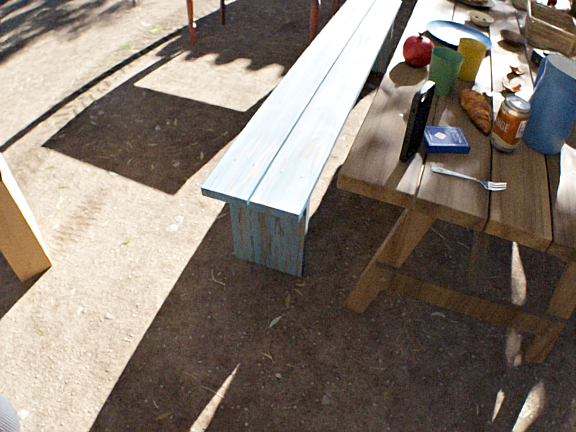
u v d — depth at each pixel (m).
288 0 3.389
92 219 1.688
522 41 1.246
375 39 1.857
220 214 1.722
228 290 1.488
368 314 1.433
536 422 1.132
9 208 1.270
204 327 1.387
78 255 1.561
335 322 1.413
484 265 1.224
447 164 0.795
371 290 1.327
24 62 2.745
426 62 1.028
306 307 1.451
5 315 1.355
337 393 1.243
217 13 3.172
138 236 1.635
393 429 1.160
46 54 2.804
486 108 0.873
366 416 1.191
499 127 0.798
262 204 1.137
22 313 1.370
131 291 1.467
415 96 0.685
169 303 1.443
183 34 2.892
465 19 1.361
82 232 1.639
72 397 1.179
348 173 0.768
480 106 0.872
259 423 1.174
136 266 1.540
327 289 1.501
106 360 1.281
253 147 1.293
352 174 0.767
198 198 1.779
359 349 1.346
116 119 2.166
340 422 1.179
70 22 3.240
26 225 1.344
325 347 1.350
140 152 1.978
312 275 1.539
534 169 0.800
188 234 1.649
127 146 2.009
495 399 1.205
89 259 1.551
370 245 1.634
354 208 1.759
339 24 1.960
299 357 1.325
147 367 1.277
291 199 1.151
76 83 2.455
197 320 1.403
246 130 1.350
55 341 1.308
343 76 1.599
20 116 2.229
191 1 2.495
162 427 1.146
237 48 2.716
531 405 1.176
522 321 1.126
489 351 1.324
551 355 1.296
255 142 1.309
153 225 1.674
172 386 1.240
